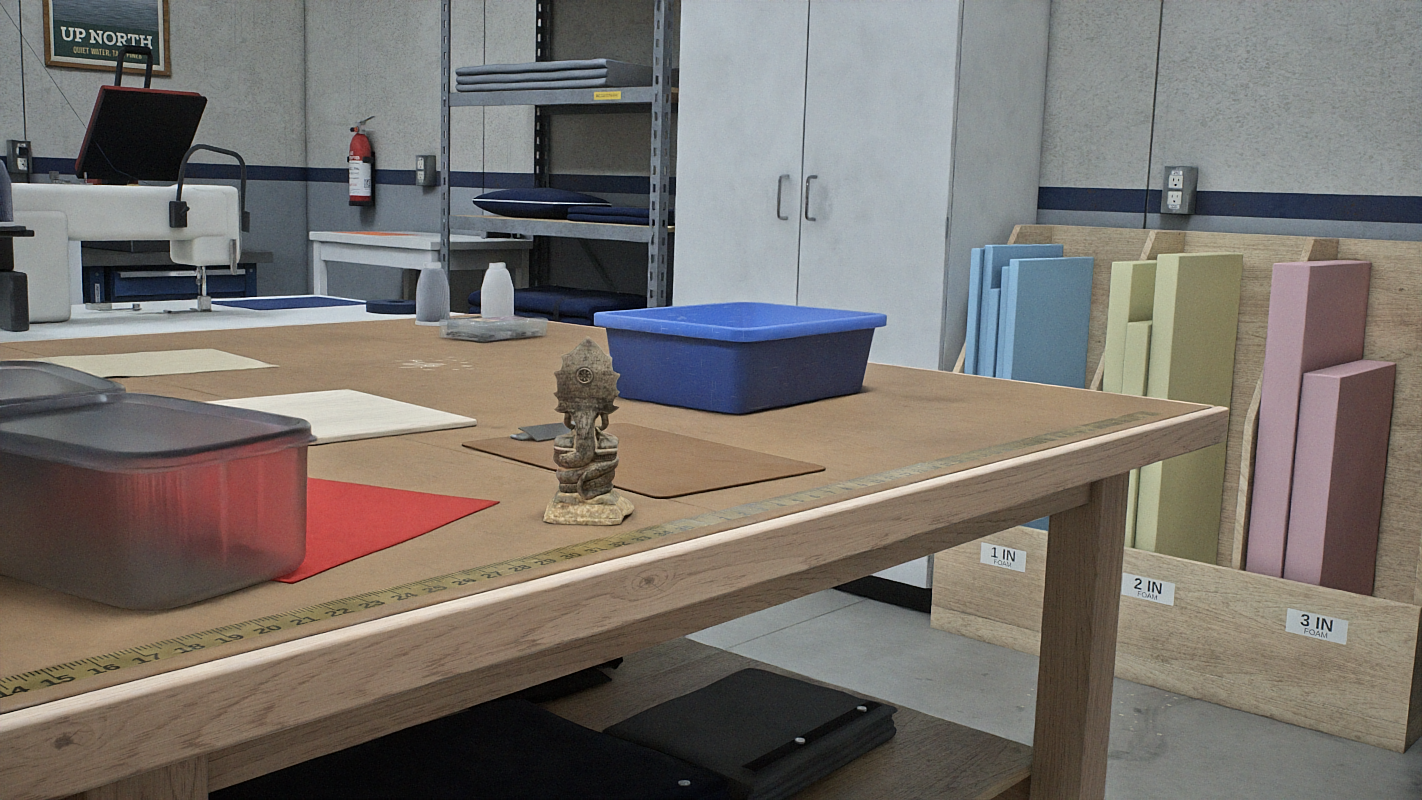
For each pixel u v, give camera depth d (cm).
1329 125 320.3
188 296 498.3
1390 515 316.9
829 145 357.1
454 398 177.1
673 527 113.5
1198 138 340.5
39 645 80.7
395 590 93.6
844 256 357.2
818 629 341.4
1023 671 315.9
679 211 392.9
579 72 417.0
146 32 532.0
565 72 421.2
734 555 112.3
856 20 348.1
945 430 165.0
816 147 359.8
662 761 171.9
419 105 538.0
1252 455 292.4
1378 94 312.9
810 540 120.1
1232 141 335.2
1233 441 338.9
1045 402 190.5
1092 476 161.5
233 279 508.8
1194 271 308.7
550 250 496.8
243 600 90.5
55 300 247.1
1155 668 307.5
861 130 350.2
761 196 373.2
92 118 485.5
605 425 114.5
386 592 93.1
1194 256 307.6
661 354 175.8
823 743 191.3
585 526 113.0
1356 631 278.7
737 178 378.1
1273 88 327.8
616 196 472.8
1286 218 328.6
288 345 226.4
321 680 83.4
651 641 123.1
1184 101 341.9
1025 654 327.8
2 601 88.6
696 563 108.8
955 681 308.0
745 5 370.8
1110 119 354.9
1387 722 276.4
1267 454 290.7
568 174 487.2
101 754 73.4
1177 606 302.8
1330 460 283.6
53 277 246.4
